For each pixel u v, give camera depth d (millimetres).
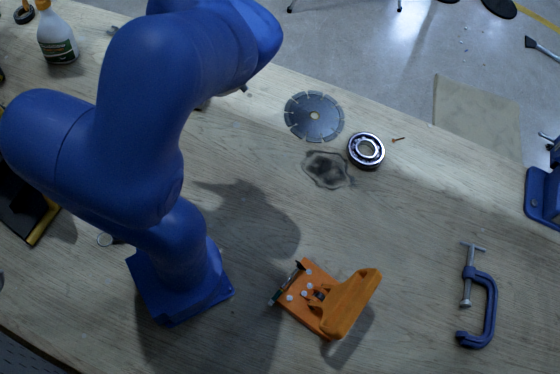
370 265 805
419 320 767
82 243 776
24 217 766
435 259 819
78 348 696
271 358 721
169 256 526
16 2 1025
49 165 327
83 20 1004
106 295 741
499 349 750
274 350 727
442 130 949
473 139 2022
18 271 740
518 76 2255
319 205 847
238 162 872
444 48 2272
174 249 517
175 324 726
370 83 2111
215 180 851
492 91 2178
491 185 900
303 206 844
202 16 353
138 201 322
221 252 793
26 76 922
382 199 864
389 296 782
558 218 827
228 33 371
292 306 740
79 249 770
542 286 810
